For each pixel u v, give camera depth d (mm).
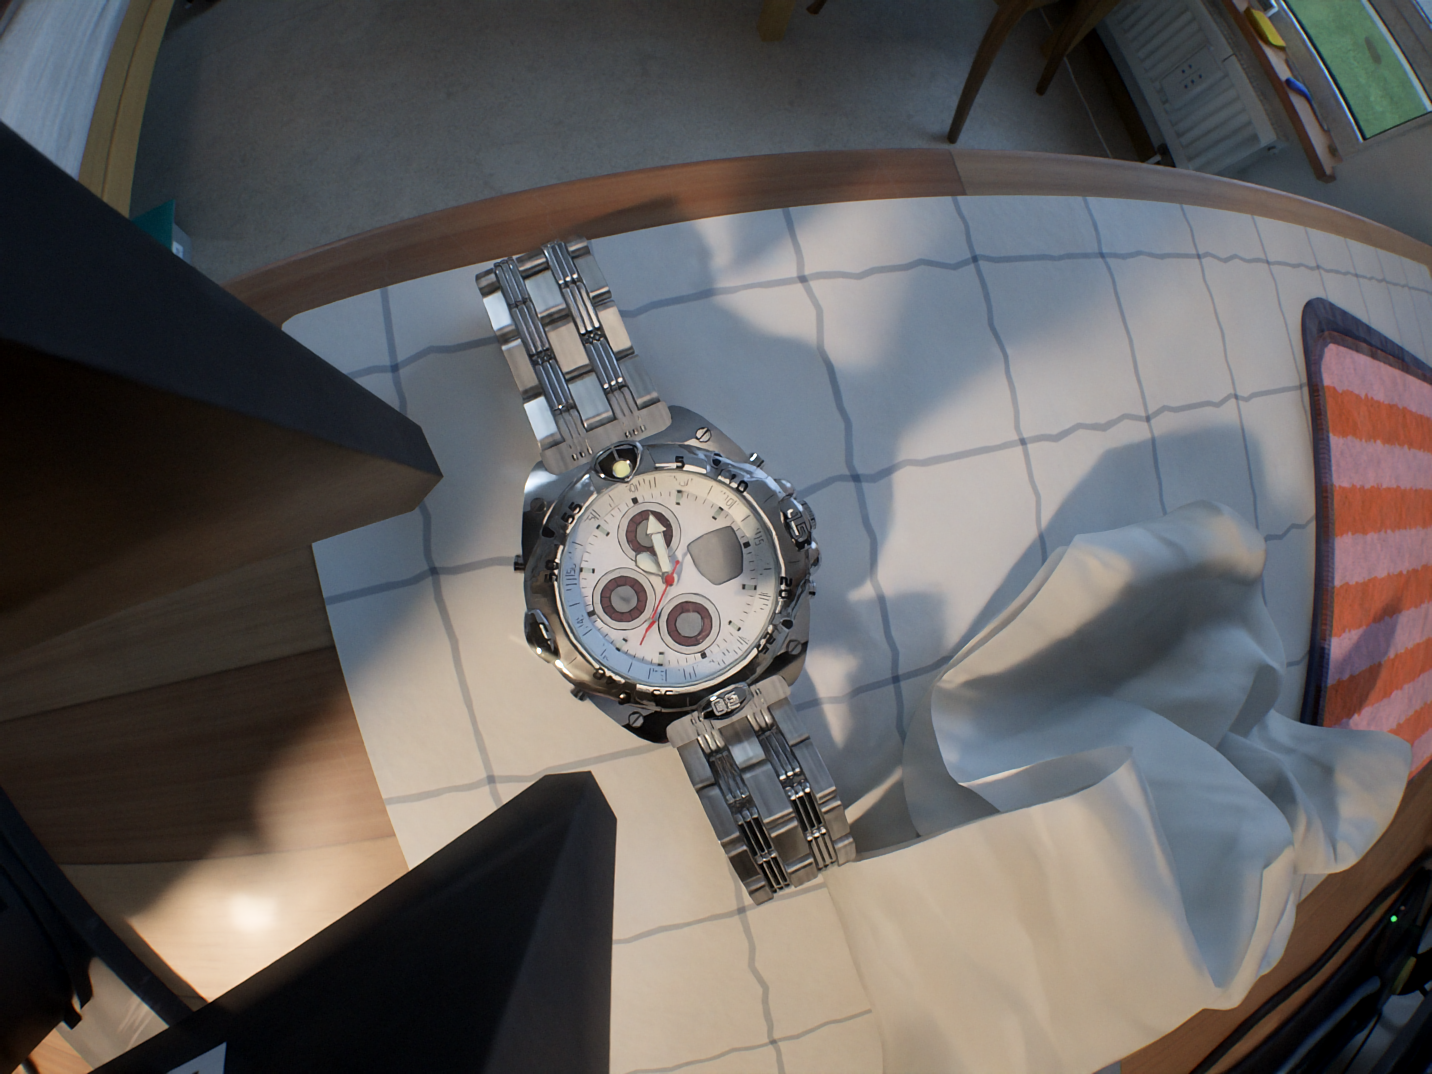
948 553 123
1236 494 134
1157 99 1017
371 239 106
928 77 1144
